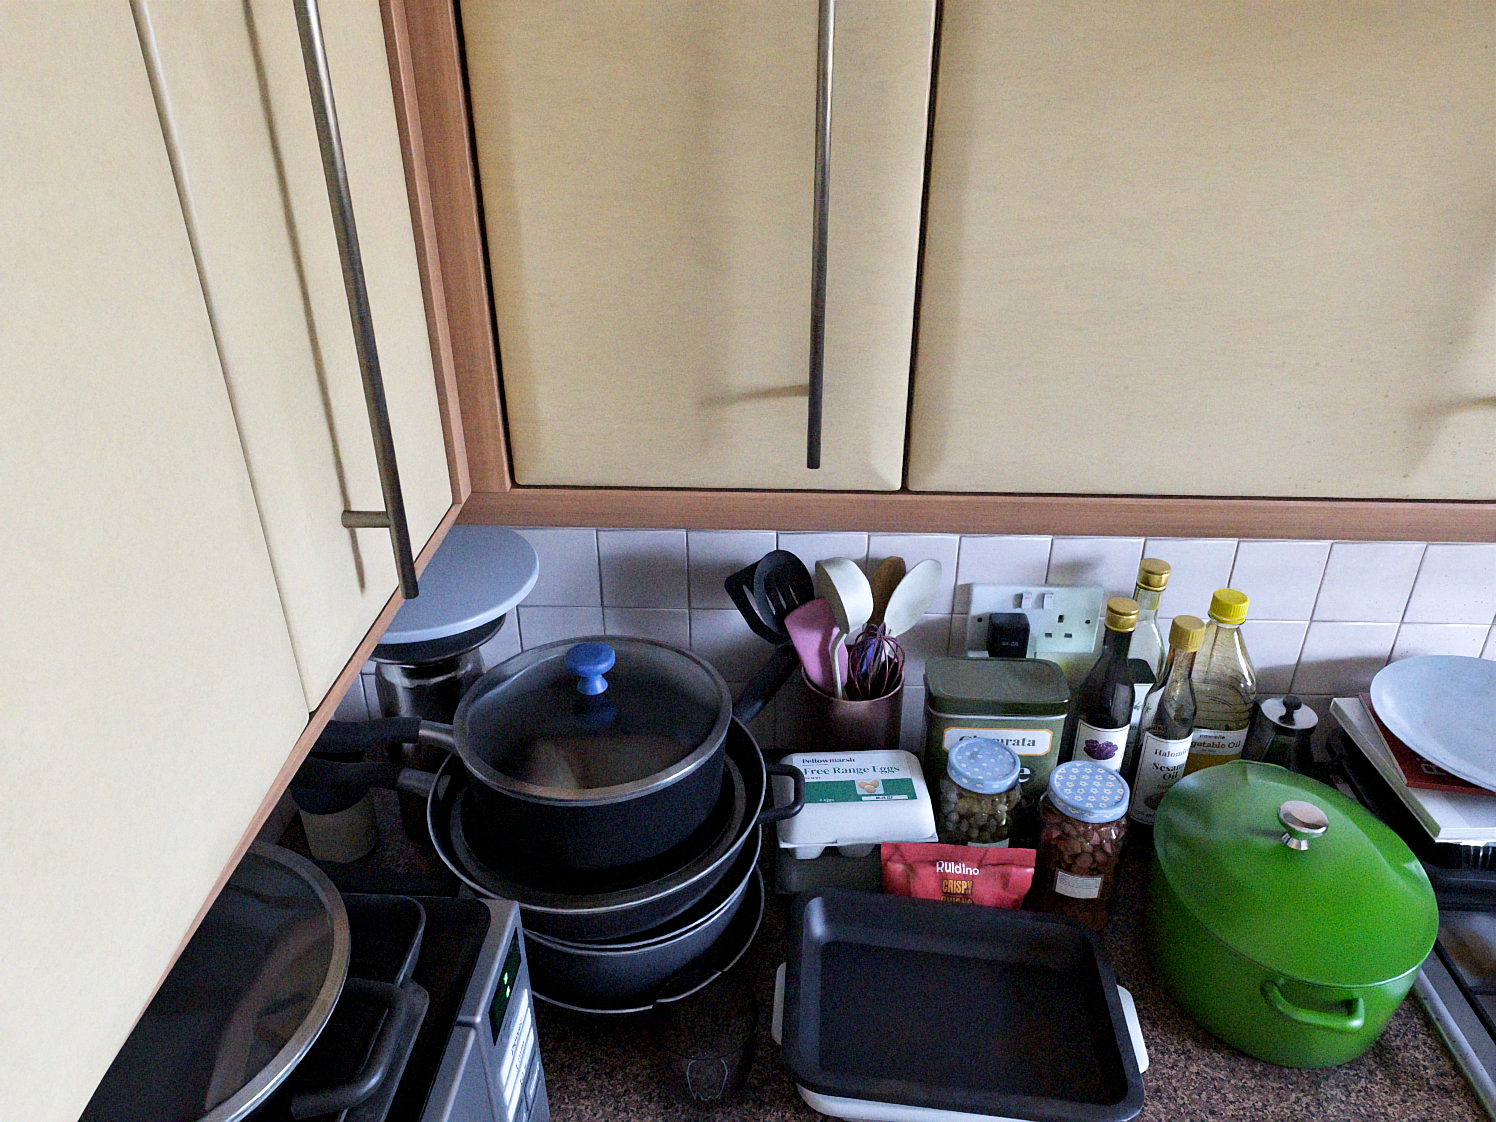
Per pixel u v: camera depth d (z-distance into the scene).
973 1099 0.815
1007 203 0.705
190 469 0.431
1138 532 0.844
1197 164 0.689
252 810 0.491
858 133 0.688
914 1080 0.863
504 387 0.789
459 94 0.686
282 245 0.510
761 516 0.841
